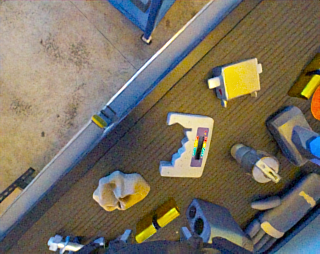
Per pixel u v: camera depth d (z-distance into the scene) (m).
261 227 0.314
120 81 1.031
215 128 0.263
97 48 0.960
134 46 0.990
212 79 0.225
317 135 0.239
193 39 0.286
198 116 0.239
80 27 0.916
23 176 0.989
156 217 0.273
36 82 0.952
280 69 0.256
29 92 0.959
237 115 0.264
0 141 1.002
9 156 1.036
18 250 0.265
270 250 0.365
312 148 0.228
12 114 0.974
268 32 0.236
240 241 0.241
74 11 0.890
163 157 0.262
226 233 0.237
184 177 0.279
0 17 0.838
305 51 0.255
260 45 0.240
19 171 1.072
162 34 0.998
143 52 1.008
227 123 0.265
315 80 0.235
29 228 0.248
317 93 0.279
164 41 1.011
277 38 0.241
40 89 0.965
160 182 0.274
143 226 0.272
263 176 0.214
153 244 0.063
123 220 0.281
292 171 0.319
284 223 0.314
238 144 0.275
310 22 0.244
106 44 0.962
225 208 0.305
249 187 0.309
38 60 0.924
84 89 1.007
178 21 0.993
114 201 0.230
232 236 0.239
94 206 0.265
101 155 0.235
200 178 0.285
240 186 0.305
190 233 0.168
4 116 0.969
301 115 0.255
